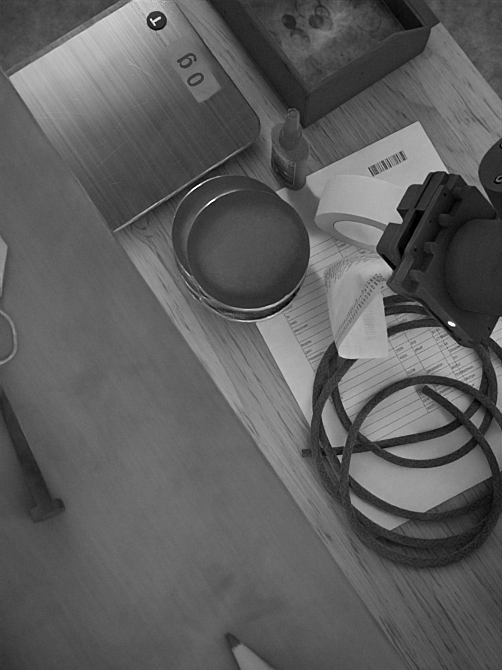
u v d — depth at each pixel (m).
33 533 0.376
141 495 0.379
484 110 0.894
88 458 0.381
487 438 0.839
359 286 0.758
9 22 1.881
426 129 0.890
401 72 0.900
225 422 0.384
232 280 0.813
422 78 0.899
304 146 0.819
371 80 0.884
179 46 0.886
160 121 0.873
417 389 0.847
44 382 0.387
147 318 0.391
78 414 0.384
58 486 0.379
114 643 0.369
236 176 0.839
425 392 0.839
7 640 0.369
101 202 0.860
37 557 0.375
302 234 0.820
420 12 0.869
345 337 0.839
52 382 0.387
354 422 0.827
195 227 0.821
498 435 0.839
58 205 0.400
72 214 0.399
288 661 0.368
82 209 0.399
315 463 0.825
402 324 0.850
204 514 0.377
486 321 0.644
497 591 0.818
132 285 0.394
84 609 0.371
